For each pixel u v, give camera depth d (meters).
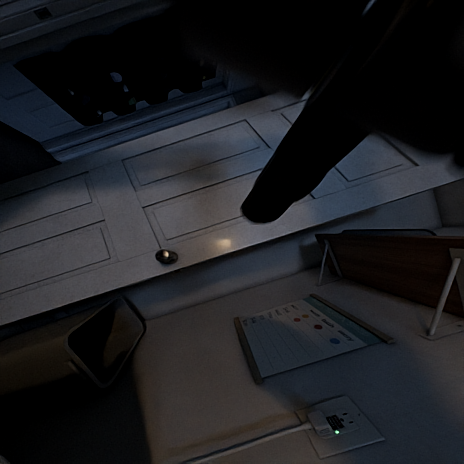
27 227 0.658
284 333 0.531
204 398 0.411
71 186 0.698
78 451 0.382
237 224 0.567
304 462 0.261
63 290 0.565
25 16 0.699
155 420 0.396
